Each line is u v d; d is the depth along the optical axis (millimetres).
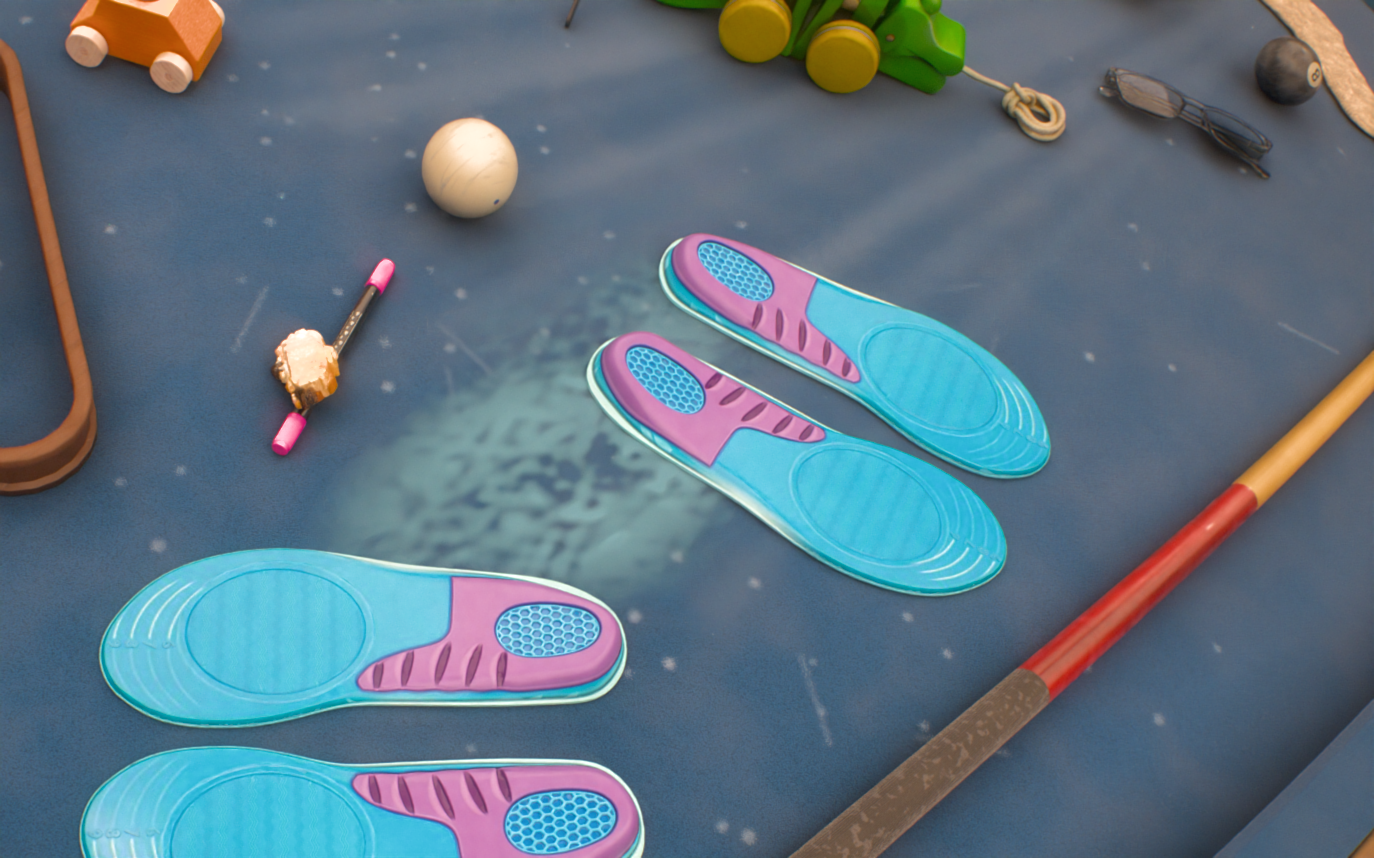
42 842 611
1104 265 919
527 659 683
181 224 792
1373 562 839
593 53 926
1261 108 1051
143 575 682
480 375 779
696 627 725
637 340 785
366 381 763
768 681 718
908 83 966
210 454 722
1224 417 872
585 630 692
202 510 705
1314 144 1045
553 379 787
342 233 811
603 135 890
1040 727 735
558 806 649
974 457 808
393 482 734
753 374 816
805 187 901
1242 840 677
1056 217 933
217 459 721
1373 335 945
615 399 779
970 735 695
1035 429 828
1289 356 913
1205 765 742
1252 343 912
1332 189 1020
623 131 895
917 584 757
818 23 931
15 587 666
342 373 762
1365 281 974
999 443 817
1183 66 1054
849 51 916
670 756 687
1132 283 916
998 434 820
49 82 826
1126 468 835
